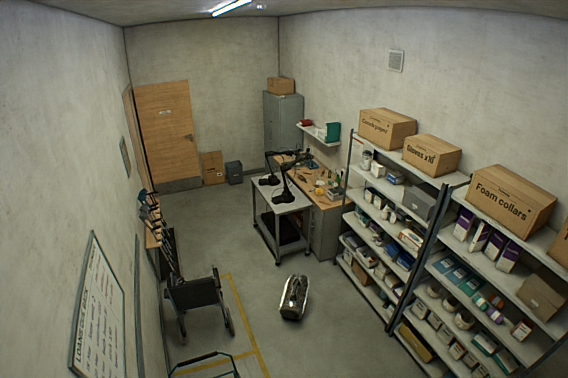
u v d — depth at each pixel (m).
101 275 1.455
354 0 2.127
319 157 4.351
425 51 2.087
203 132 5.135
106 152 2.199
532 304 1.221
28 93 0.916
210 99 4.892
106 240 1.748
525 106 1.413
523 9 1.123
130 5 1.753
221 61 4.638
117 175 2.481
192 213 4.721
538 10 1.022
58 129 1.231
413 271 2.231
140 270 2.568
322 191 3.507
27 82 0.907
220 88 4.865
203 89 4.758
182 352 2.551
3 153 0.711
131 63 4.072
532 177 1.460
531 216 1.220
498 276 1.504
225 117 5.161
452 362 1.891
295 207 3.333
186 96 4.557
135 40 3.923
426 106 2.243
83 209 1.438
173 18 3.595
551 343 1.267
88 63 1.874
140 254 2.766
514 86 1.452
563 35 1.037
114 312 1.481
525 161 1.493
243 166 5.797
